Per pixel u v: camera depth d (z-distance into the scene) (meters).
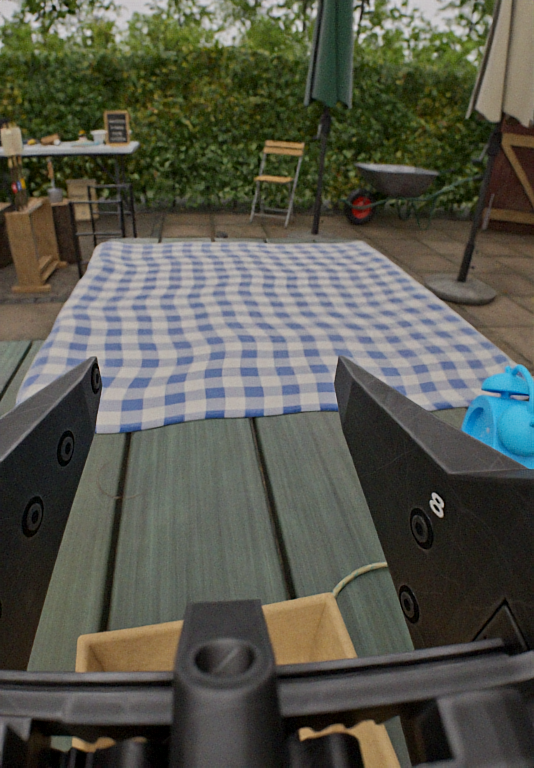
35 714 0.052
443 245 4.289
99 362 0.627
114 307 0.794
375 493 0.107
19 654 0.082
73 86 4.064
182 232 4.167
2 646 0.076
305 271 1.022
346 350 0.699
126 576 0.349
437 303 0.869
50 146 3.824
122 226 2.657
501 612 0.064
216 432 0.511
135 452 0.475
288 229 4.473
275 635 0.280
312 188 5.026
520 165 4.539
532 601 0.057
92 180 4.265
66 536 0.377
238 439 0.502
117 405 0.543
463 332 0.771
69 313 0.748
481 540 0.070
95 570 0.351
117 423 0.513
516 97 2.328
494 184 4.670
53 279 2.971
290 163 4.851
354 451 0.117
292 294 0.894
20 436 0.082
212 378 0.608
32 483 0.086
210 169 5.130
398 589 0.099
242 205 5.394
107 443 0.484
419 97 4.838
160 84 4.286
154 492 0.428
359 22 18.036
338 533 0.398
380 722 0.051
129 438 0.521
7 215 2.499
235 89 4.388
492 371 0.662
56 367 0.595
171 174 5.000
